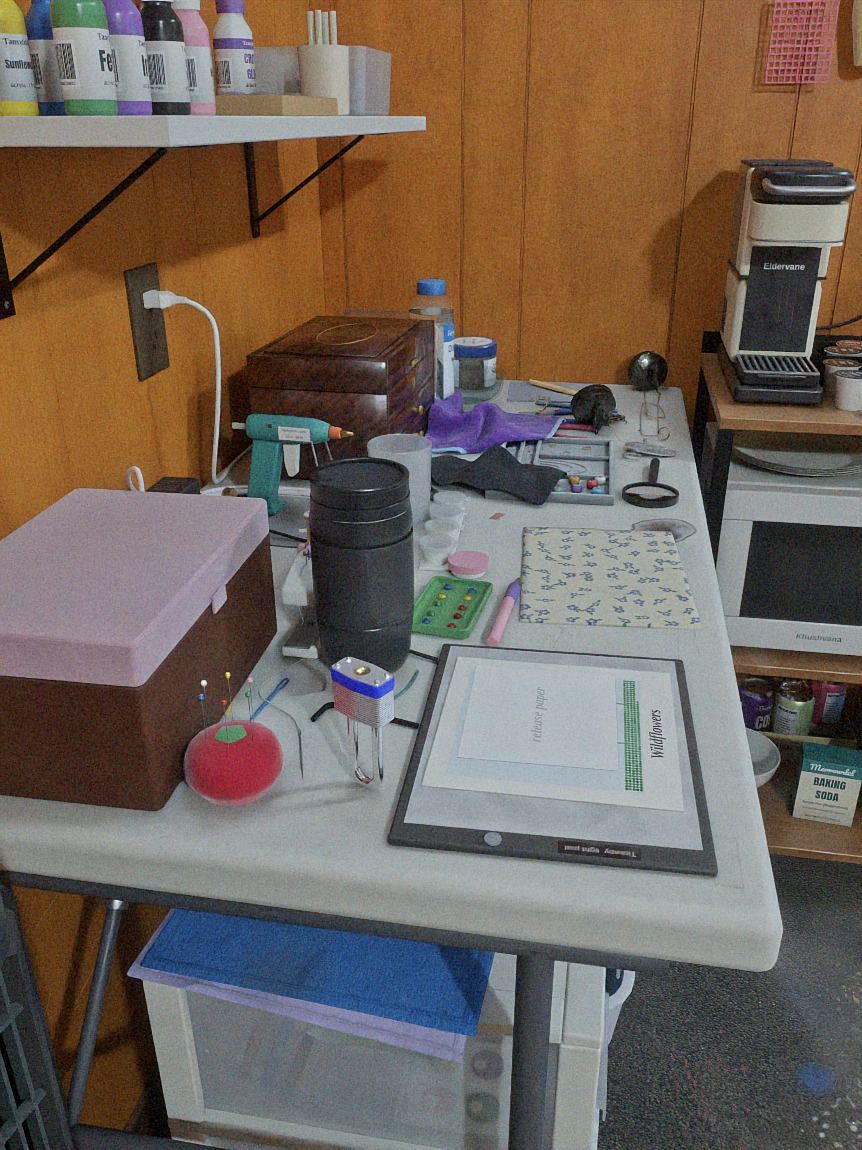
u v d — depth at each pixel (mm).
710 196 1498
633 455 1284
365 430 1139
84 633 584
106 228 948
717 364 1499
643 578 939
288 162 1443
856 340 1428
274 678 776
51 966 948
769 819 1559
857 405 1257
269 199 1377
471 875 574
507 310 1627
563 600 897
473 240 1589
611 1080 1270
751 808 630
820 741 1673
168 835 606
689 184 1496
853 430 1213
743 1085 1263
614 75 1451
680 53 1424
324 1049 1051
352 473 736
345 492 694
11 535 722
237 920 797
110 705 593
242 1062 860
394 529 715
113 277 968
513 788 635
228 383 1279
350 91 1185
